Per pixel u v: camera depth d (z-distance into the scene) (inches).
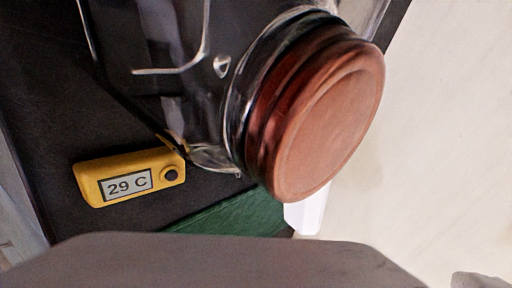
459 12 13.37
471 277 4.48
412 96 15.98
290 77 3.89
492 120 14.33
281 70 3.89
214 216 13.87
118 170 7.75
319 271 2.35
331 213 22.83
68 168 7.32
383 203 19.78
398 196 18.93
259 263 2.35
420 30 14.52
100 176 7.46
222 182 12.71
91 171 7.28
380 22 13.43
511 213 15.54
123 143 7.98
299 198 6.22
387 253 21.30
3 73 5.35
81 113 6.69
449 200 17.14
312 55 3.88
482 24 13.08
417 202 18.34
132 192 8.55
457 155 15.90
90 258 2.03
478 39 13.37
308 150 4.98
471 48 13.65
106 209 9.05
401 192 18.69
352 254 2.94
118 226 9.91
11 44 5.11
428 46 14.60
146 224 10.89
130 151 8.30
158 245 2.48
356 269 2.51
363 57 4.22
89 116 6.86
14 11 4.87
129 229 10.40
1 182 12.37
